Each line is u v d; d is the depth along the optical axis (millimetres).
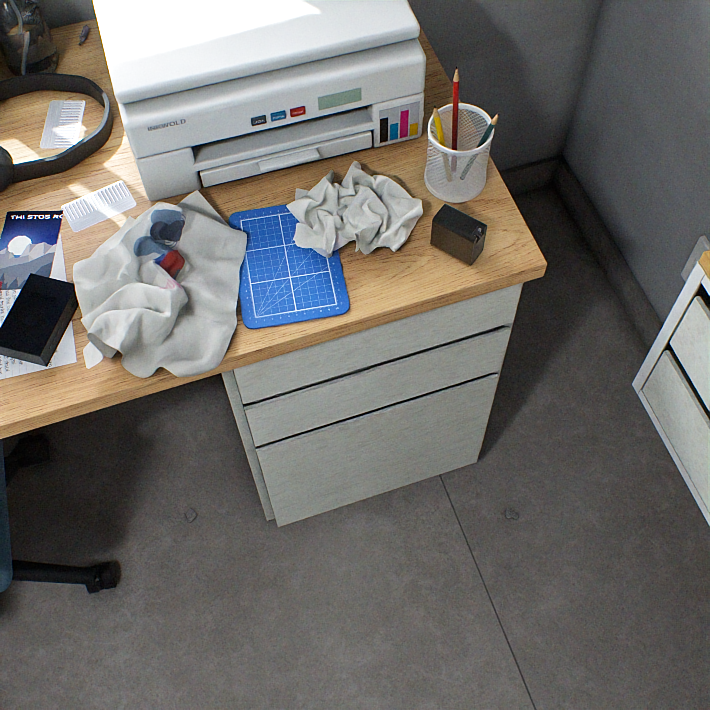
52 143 1267
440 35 1668
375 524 1772
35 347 1076
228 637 1672
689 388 1174
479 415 1565
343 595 1706
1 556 1276
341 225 1175
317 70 1122
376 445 1528
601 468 1820
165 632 1678
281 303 1130
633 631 1666
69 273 1161
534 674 1632
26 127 1282
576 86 1915
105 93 1273
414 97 1185
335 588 1713
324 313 1122
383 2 1147
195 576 1728
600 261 2044
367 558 1739
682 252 1717
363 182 1190
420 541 1754
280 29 1126
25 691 1632
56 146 1264
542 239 2094
